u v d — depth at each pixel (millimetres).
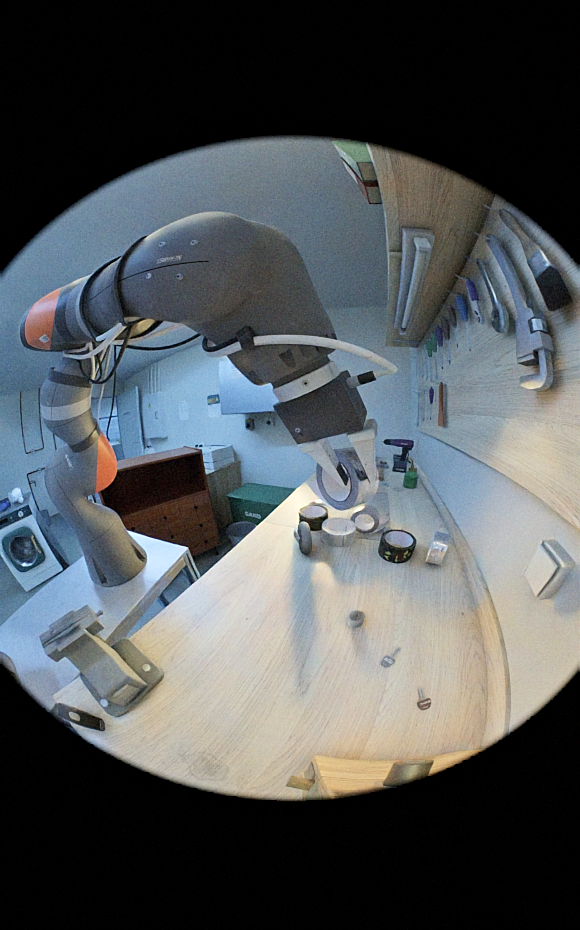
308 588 409
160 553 562
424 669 159
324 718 108
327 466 247
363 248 564
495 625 154
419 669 163
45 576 732
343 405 171
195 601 352
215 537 1607
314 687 171
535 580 105
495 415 294
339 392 164
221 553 1723
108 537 394
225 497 2137
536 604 93
